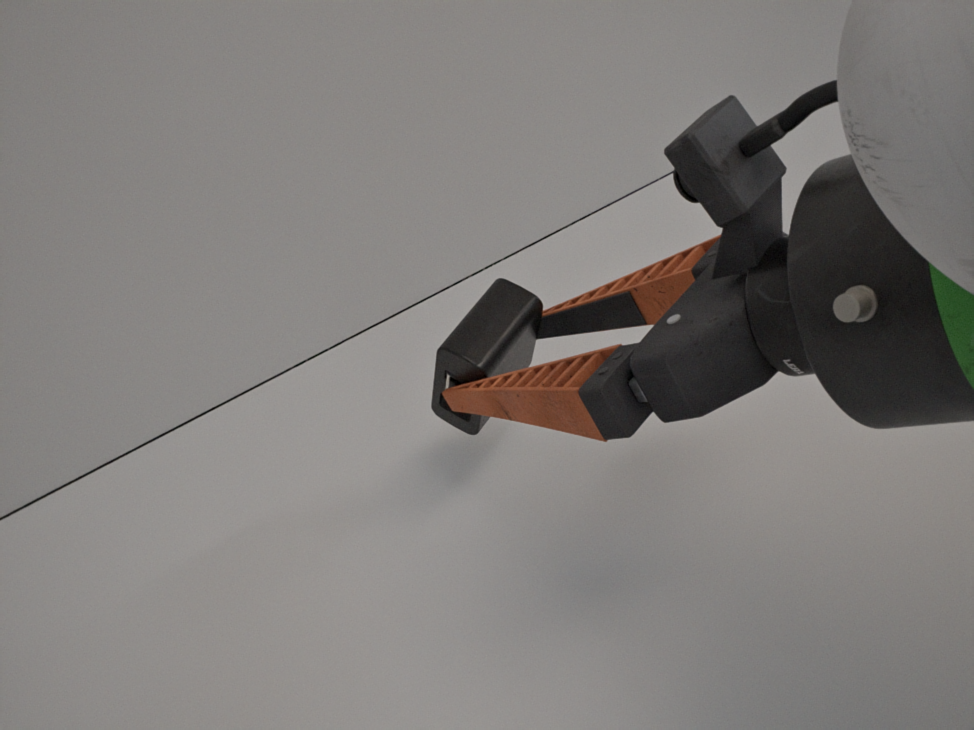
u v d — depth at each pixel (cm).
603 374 42.7
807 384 66.2
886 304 34.0
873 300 34.1
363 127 65.8
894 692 48.3
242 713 49.2
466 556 56.3
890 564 54.3
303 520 59.0
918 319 33.3
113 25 52.8
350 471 62.0
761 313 40.1
